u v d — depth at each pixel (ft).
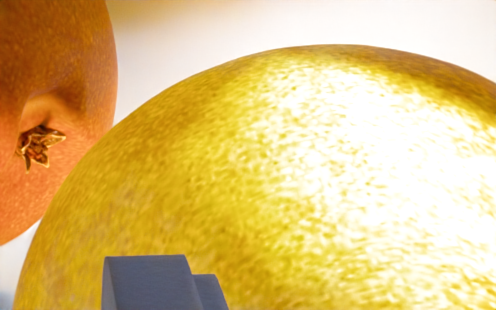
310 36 0.623
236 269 0.272
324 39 0.621
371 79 0.326
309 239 0.270
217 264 0.277
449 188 0.287
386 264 0.258
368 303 0.246
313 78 0.327
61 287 0.318
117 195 0.317
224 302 0.206
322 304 0.250
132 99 0.694
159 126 0.330
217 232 0.285
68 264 0.319
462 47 0.596
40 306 0.326
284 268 0.265
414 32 0.600
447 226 0.273
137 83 0.684
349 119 0.308
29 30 0.490
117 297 0.196
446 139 0.304
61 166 0.561
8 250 0.825
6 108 0.487
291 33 0.625
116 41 0.669
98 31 0.542
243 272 0.270
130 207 0.310
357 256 0.262
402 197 0.281
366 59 0.341
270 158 0.299
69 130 0.535
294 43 0.629
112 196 0.318
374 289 0.250
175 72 0.669
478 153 0.304
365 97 0.317
